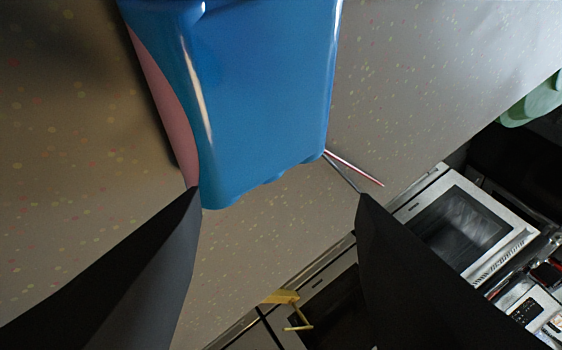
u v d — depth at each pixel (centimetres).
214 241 16.0
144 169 11.3
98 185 10.8
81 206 10.9
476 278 187.1
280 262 21.3
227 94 8.5
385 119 17.6
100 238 12.2
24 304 12.1
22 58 7.7
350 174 19.2
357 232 8.8
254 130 9.9
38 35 7.6
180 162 10.1
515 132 234.9
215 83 8.1
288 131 10.9
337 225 22.6
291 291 190.4
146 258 6.0
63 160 9.7
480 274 187.4
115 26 8.3
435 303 5.4
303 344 198.2
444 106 20.3
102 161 10.3
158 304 6.5
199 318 20.0
